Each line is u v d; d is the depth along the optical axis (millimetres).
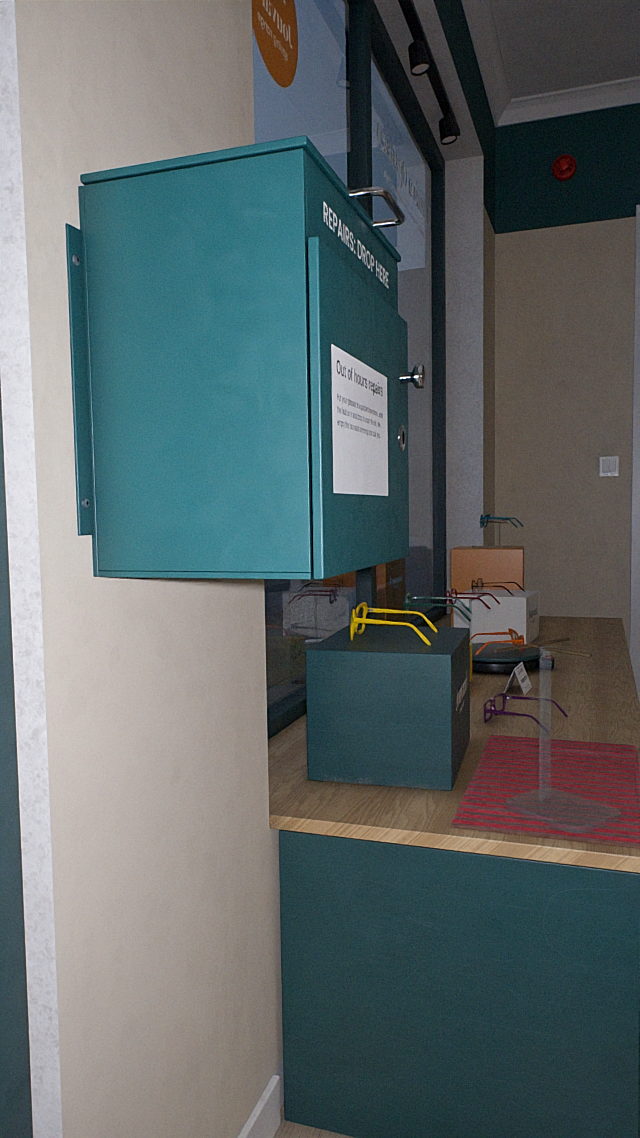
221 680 1051
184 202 719
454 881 1127
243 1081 1130
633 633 3648
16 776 727
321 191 725
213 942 1037
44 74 709
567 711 1795
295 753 1516
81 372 754
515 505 3782
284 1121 1241
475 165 3342
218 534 733
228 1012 1082
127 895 845
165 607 913
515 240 3693
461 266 3391
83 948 773
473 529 3457
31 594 713
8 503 713
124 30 826
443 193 3349
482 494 3434
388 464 916
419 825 1161
